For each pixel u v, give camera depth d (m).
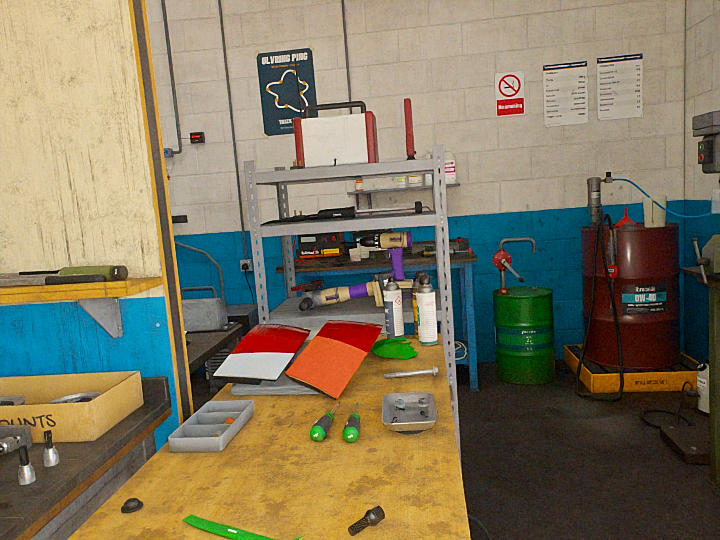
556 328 4.278
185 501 0.924
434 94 4.149
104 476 1.081
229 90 4.273
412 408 1.223
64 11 1.224
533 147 4.129
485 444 2.975
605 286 3.639
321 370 1.376
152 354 1.306
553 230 4.188
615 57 3.988
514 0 4.011
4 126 1.271
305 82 4.231
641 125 4.032
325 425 1.125
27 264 1.309
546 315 3.778
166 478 1.008
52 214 1.287
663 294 3.543
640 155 4.058
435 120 4.173
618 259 3.560
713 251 2.210
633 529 2.181
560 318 4.266
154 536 0.832
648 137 4.041
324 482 0.949
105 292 1.137
